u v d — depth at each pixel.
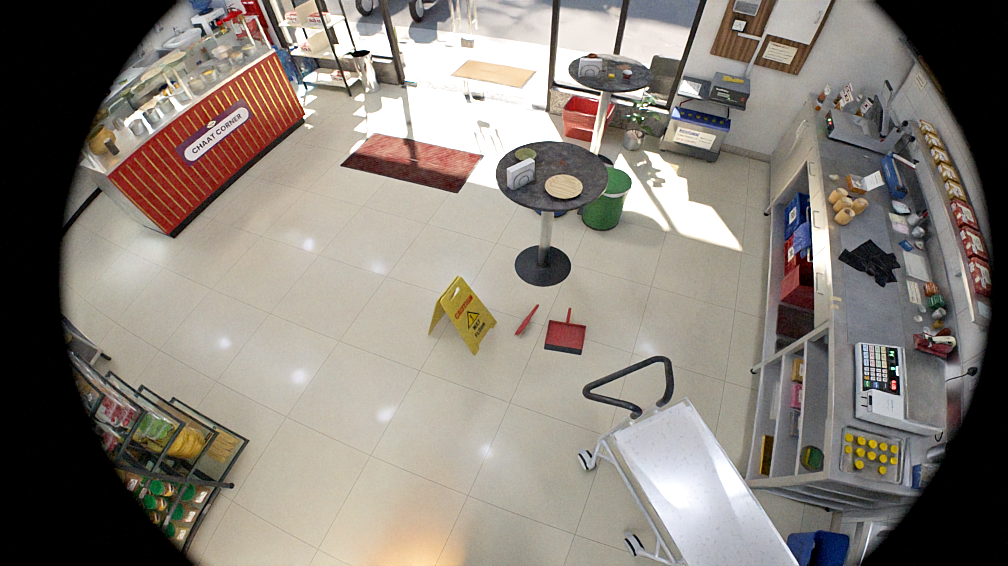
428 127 3.931
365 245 3.048
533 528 1.973
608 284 2.863
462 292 2.227
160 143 2.647
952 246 1.784
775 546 1.189
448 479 2.111
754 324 2.682
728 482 1.322
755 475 1.977
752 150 3.648
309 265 2.933
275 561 1.816
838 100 2.785
